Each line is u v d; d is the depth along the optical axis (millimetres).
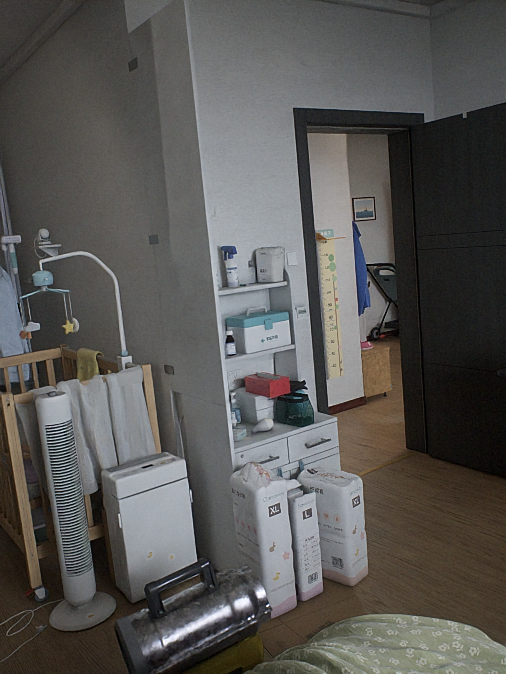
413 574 2747
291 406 3086
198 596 2093
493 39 3510
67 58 3349
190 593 2112
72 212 3664
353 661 1234
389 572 2781
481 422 3718
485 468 3749
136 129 2843
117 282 3142
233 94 3081
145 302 3065
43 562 3174
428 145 3700
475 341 3659
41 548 2781
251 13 3105
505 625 2349
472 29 3602
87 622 2582
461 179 3557
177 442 3045
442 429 3966
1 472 2995
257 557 2500
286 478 2766
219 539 2842
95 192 3341
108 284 3404
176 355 2888
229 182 3104
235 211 3136
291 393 3032
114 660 2361
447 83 3792
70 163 3563
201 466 2868
